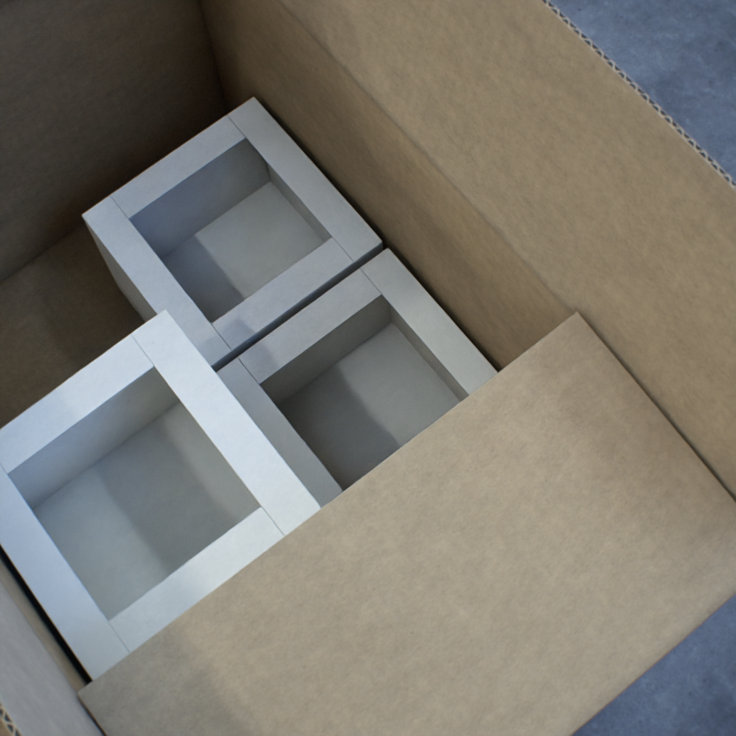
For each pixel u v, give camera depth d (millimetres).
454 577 653
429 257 869
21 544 717
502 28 624
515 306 782
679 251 603
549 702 635
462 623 646
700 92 1473
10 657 554
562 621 647
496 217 722
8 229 1015
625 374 685
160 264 922
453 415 678
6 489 730
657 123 568
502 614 648
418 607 648
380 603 649
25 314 1056
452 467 670
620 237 635
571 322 693
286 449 868
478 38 644
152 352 756
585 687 638
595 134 609
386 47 721
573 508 664
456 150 719
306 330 898
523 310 774
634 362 683
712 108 1465
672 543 660
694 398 654
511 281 760
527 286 743
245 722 630
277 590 649
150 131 1043
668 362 657
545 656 642
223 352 895
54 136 961
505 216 714
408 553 656
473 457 671
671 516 664
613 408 680
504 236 726
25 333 1049
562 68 602
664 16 1514
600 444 674
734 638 1246
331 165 929
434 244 842
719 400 637
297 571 652
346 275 926
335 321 900
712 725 1216
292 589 650
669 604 650
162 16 935
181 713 631
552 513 663
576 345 689
